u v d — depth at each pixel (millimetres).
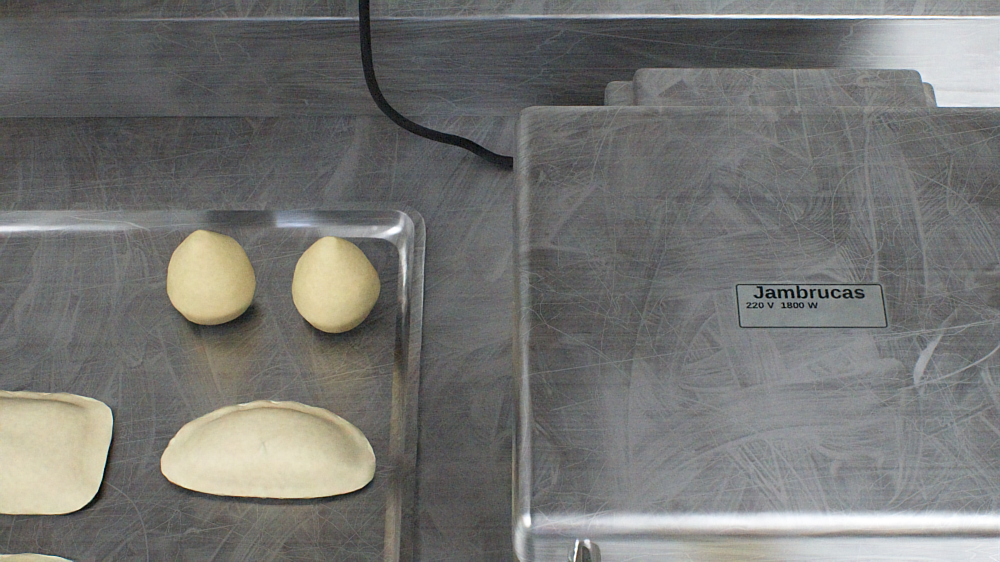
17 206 1145
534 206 925
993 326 877
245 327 1105
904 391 854
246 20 1135
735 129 956
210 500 1031
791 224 916
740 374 861
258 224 1148
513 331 889
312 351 1094
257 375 1083
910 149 947
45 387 1079
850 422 844
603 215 921
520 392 859
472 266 1135
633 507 817
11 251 1143
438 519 1025
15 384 1081
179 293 1078
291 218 1146
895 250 906
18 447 1026
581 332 876
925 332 875
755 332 876
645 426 843
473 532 1019
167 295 1121
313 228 1148
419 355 1072
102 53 1160
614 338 874
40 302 1118
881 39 1145
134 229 1150
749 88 988
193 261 1062
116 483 1038
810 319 879
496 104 1200
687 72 995
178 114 1210
